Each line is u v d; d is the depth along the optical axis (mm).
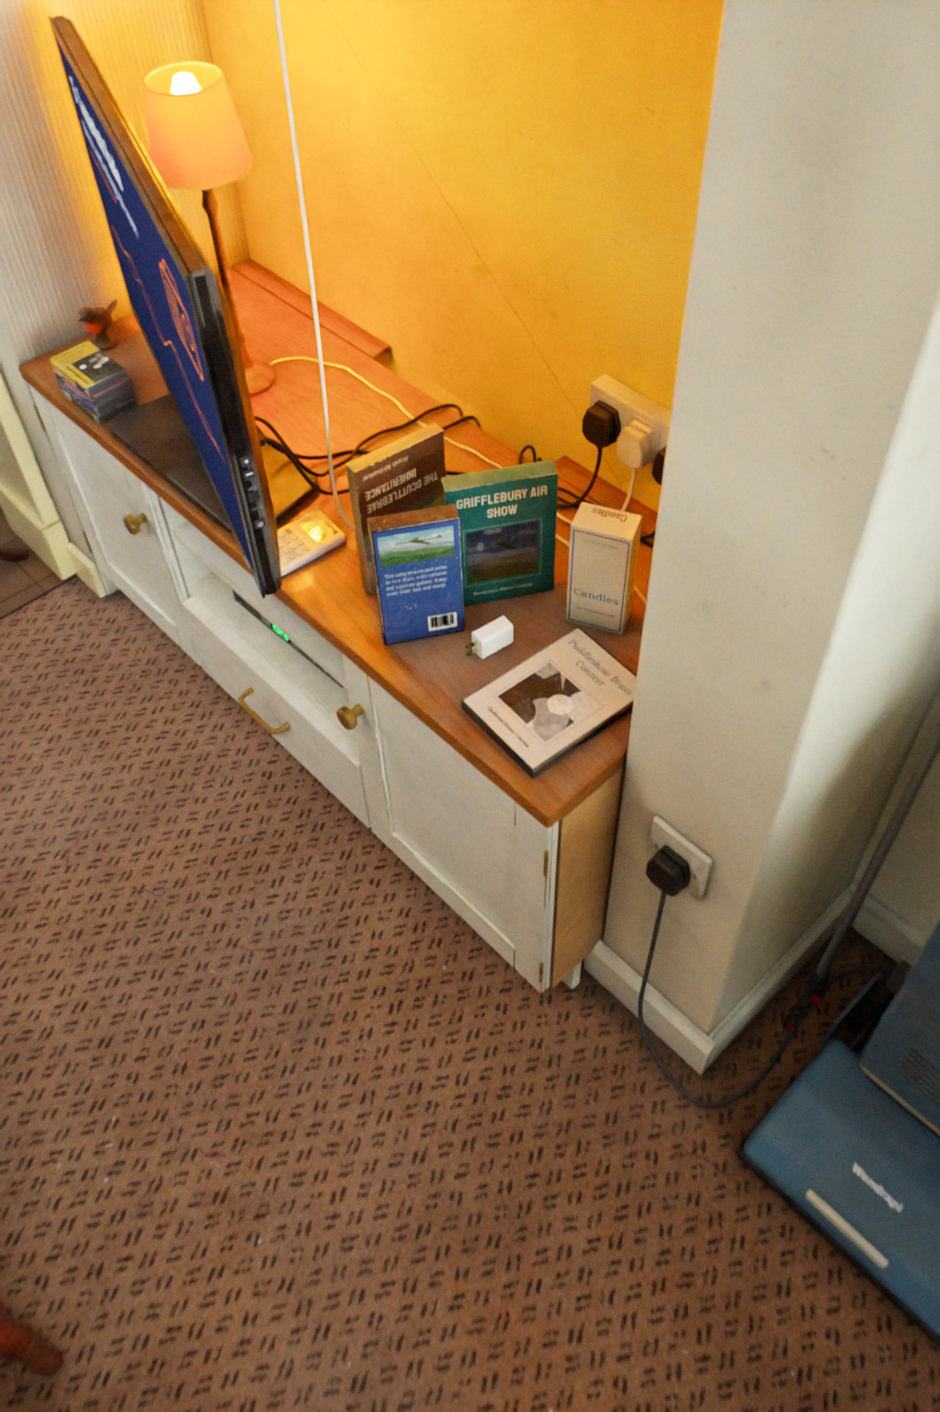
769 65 700
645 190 1276
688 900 1365
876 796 1445
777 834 1170
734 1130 1534
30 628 2183
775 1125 1464
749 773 1126
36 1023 1658
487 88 1374
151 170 1213
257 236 1979
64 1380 1360
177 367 1444
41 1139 1548
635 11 1160
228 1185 1503
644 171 1263
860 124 676
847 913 1487
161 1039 1638
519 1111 1558
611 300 1411
